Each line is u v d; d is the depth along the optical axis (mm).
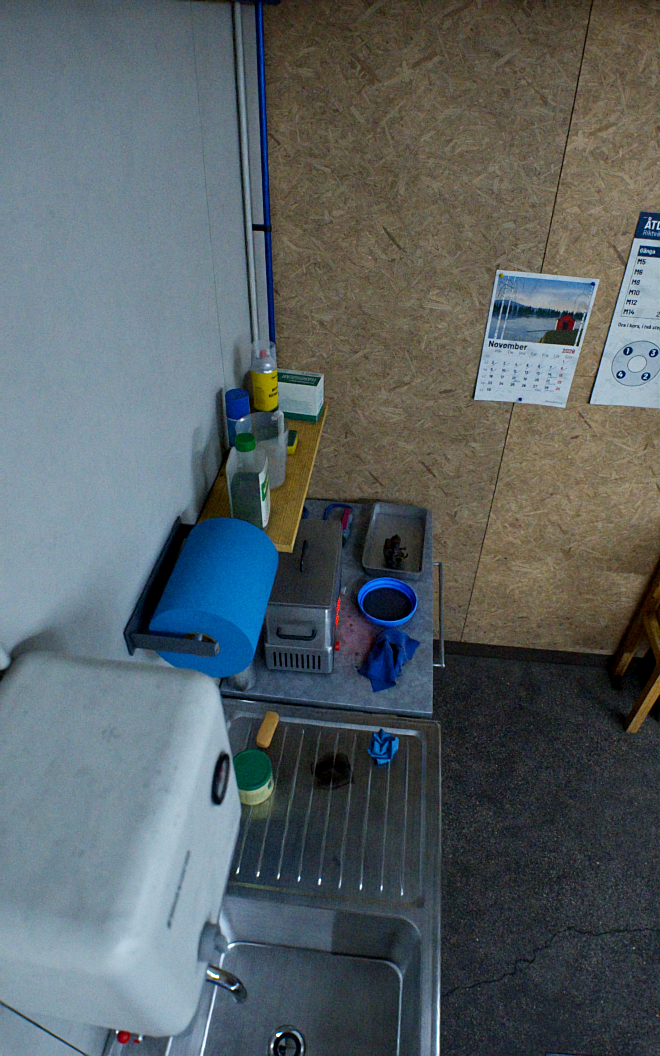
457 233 1743
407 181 1670
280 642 1640
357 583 2008
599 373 1952
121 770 575
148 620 1129
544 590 2582
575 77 1468
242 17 1330
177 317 1140
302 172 1684
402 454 2236
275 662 1696
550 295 1820
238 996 946
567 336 1893
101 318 846
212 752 653
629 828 2279
